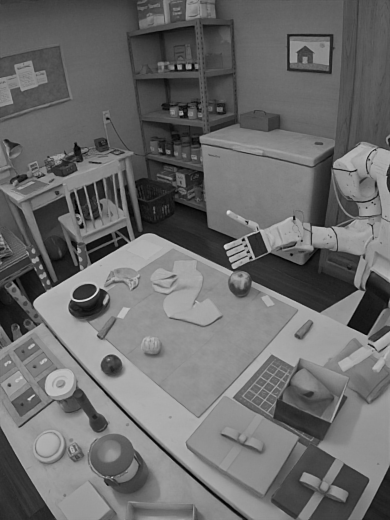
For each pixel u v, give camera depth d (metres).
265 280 2.267
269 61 2.277
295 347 0.894
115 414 0.801
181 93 3.059
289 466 0.623
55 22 2.083
